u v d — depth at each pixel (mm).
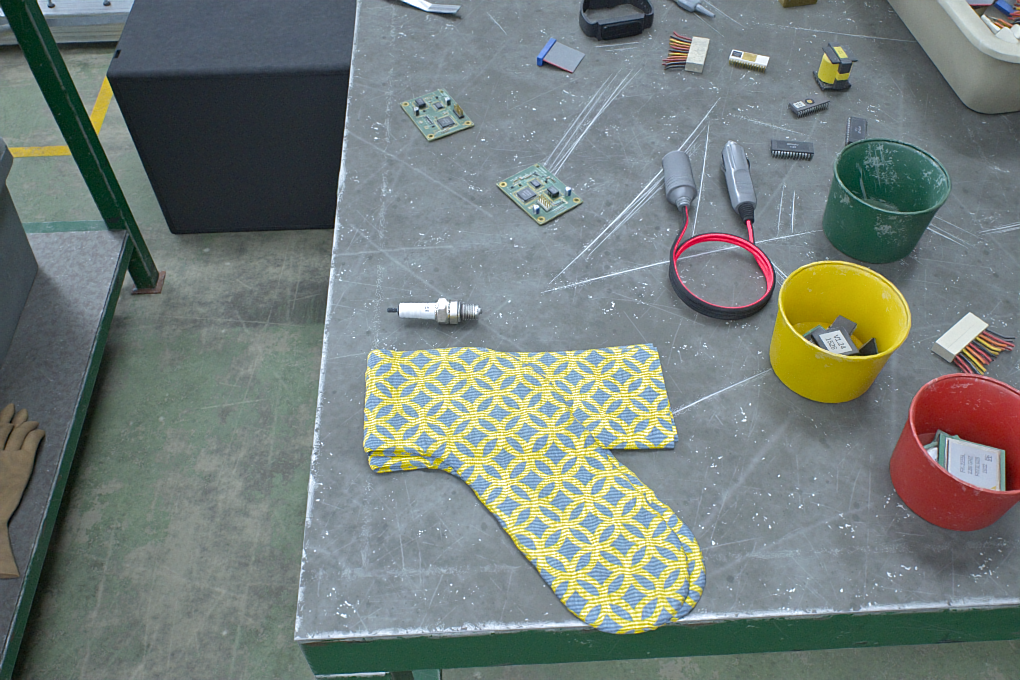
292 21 1754
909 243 702
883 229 685
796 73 871
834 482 598
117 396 1717
